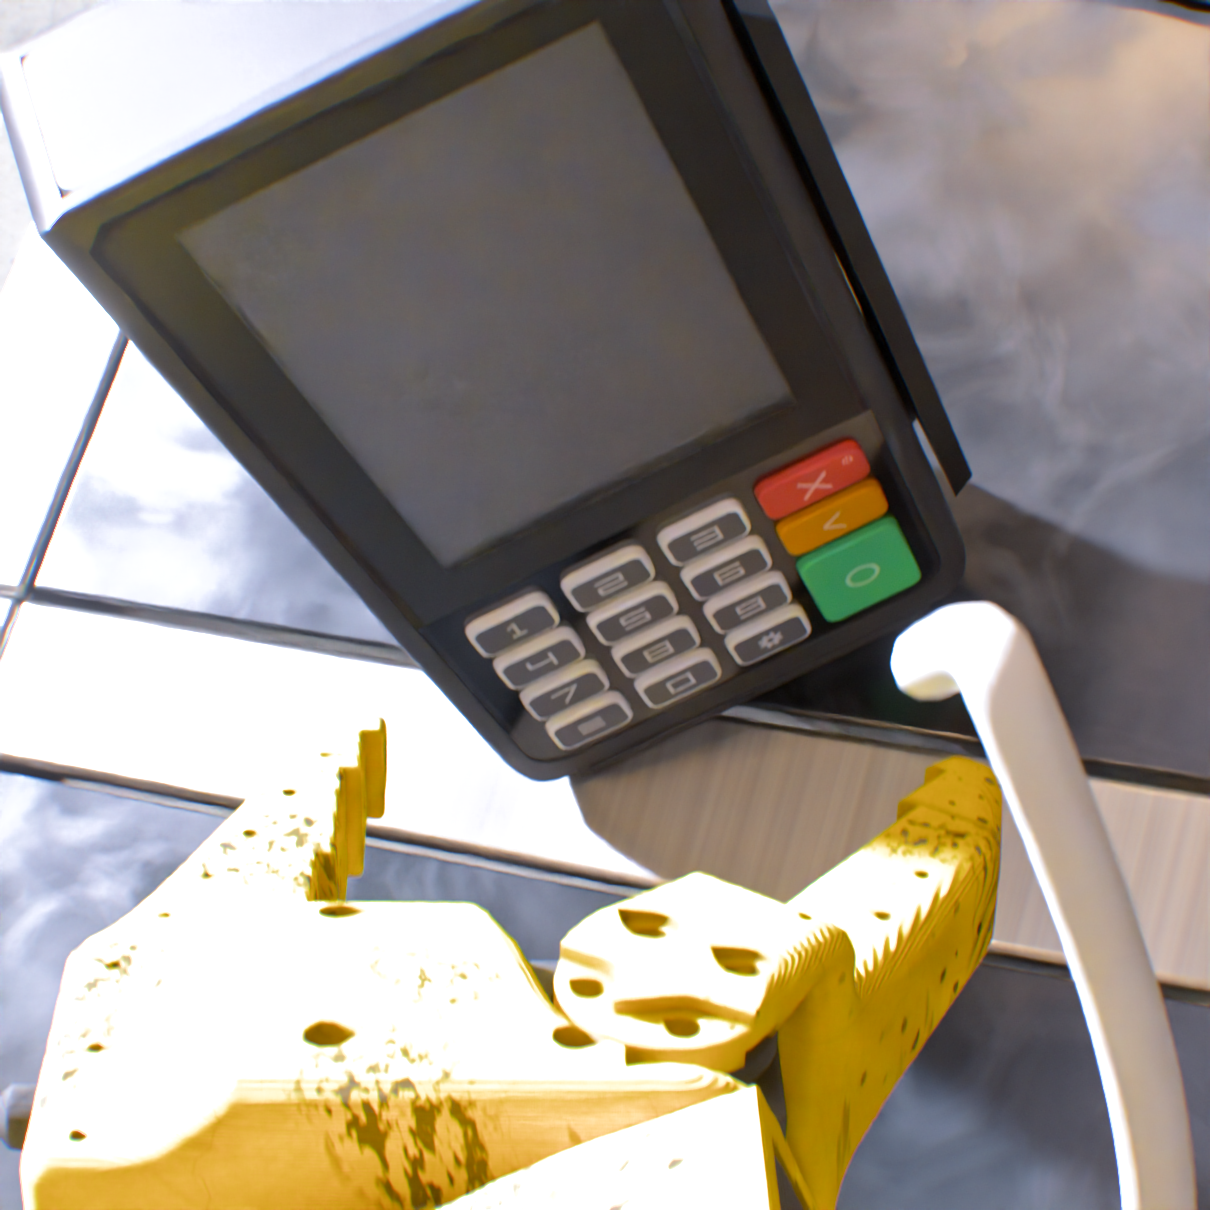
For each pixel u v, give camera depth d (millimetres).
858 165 480
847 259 379
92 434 510
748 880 432
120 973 262
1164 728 421
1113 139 467
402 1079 236
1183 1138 165
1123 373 448
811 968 256
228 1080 236
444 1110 236
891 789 431
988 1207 399
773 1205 217
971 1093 407
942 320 462
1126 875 413
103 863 468
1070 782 150
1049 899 155
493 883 445
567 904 439
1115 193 462
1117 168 464
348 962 250
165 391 505
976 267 464
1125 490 439
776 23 321
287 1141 236
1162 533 434
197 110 306
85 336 517
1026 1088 405
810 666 442
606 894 438
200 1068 241
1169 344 448
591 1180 228
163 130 307
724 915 262
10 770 488
